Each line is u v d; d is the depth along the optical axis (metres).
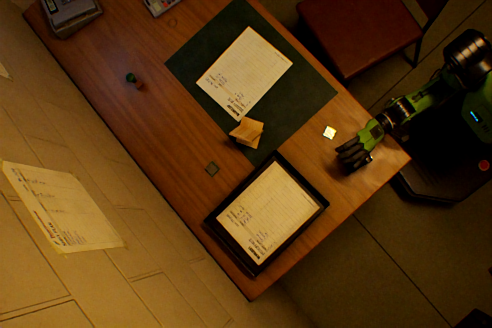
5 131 0.886
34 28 1.768
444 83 1.394
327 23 1.808
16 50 1.368
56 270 0.682
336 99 1.498
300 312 2.095
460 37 1.097
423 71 2.175
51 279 0.652
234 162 1.542
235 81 1.570
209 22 1.615
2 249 0.602
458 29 2.162
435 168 1.879
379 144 1.454
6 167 0.780
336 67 1.786
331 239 2.176
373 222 2.146
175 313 0.938
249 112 1.549
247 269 1.439
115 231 0.996
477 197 2.060
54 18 1.637
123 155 1.553
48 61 1.621
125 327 0.728
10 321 0.511
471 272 2.027
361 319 2.105
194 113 1.589
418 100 1.319
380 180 1.441
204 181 1.555
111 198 1.137
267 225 1.488
